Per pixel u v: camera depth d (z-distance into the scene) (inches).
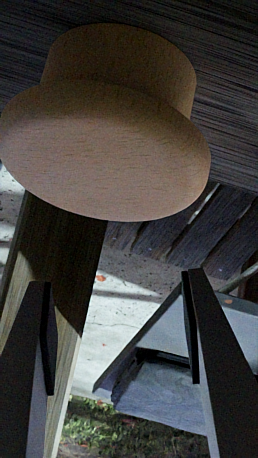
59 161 17.95
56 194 19.07
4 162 18.53
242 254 73.69
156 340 60.37
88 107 16.64
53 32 18.61
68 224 66.66
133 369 62.99
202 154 17.54
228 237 72.08
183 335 58.95
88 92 16.68
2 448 8.93
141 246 75.53
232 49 18.10
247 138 20.48
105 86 16.73
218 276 77.53
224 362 9.98
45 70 18.50
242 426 8.96
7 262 67.97
